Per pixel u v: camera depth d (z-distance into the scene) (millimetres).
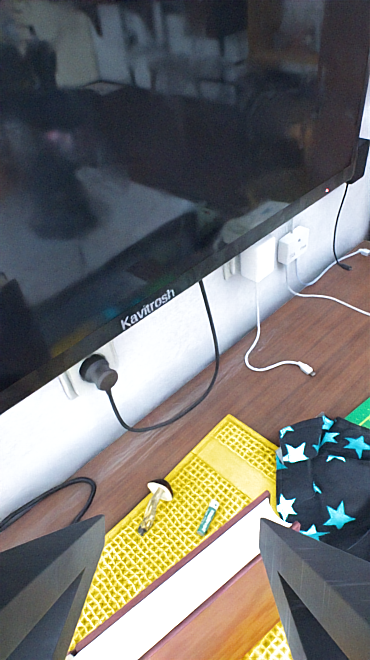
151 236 378
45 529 543
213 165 390
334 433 583
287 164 467
